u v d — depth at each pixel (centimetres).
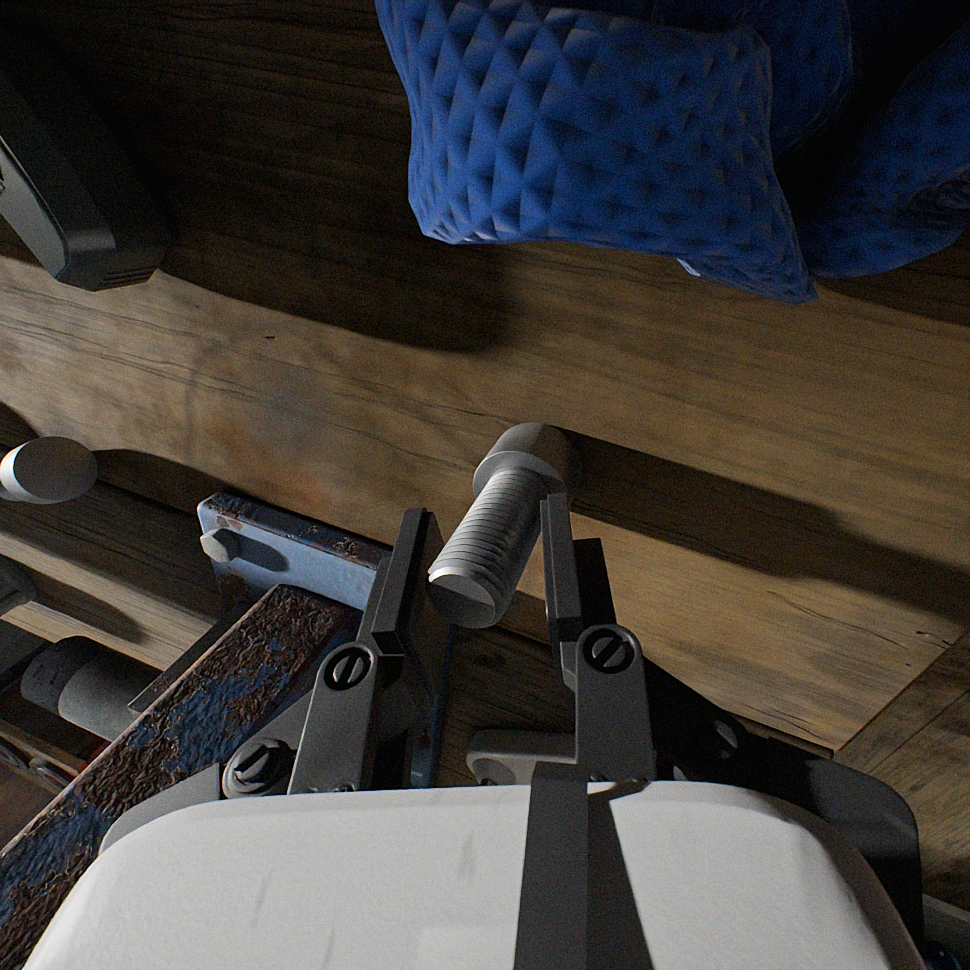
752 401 12.9
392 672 9.9
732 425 13.4
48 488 22.0
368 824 6.0
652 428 14.2
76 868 12.7
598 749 7.6
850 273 8.4
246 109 13.2
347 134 12.7
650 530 16.0
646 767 7.3
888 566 14.1
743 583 15.9
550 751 22.6
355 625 21.5
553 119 6.1
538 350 14.1
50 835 13.1
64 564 31.2
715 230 6.8
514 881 5.3
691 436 13.9
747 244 7.0
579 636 9.7
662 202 6.6
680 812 5.6
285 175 13.8
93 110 13.9
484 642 21.7
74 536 28.8
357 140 12.7
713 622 17.1
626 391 13.9
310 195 13.8
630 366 13.5
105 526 27.1
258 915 5.4
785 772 7.7
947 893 157.3
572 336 13.6
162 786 14.4
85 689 22.1
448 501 18.1
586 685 8.5
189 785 8.9
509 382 14.9
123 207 14.1
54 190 13.0
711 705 8.4
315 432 18.4
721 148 6.8
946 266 10.3
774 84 8.2
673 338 12.7
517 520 12.1
